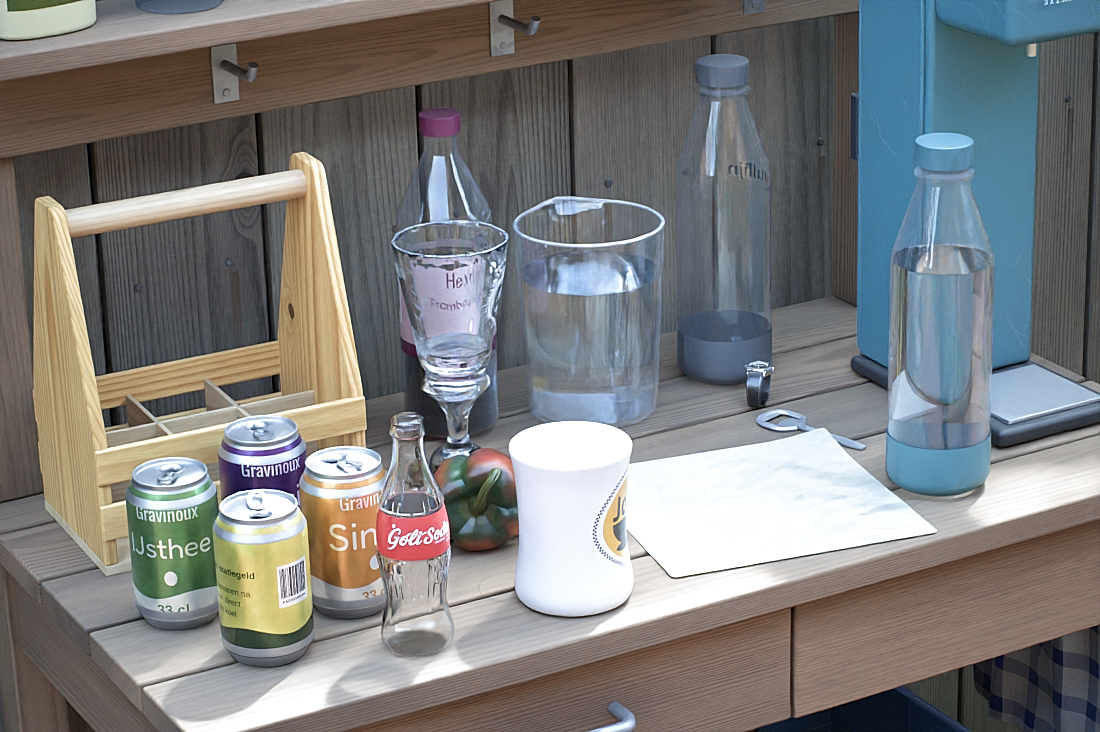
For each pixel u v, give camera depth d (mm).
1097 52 2843
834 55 2634
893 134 2406
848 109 2632
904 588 2227
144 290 2402
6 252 2245
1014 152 2411
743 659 2167
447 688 2009
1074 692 2635
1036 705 2694
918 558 2191
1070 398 2400
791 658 2199
